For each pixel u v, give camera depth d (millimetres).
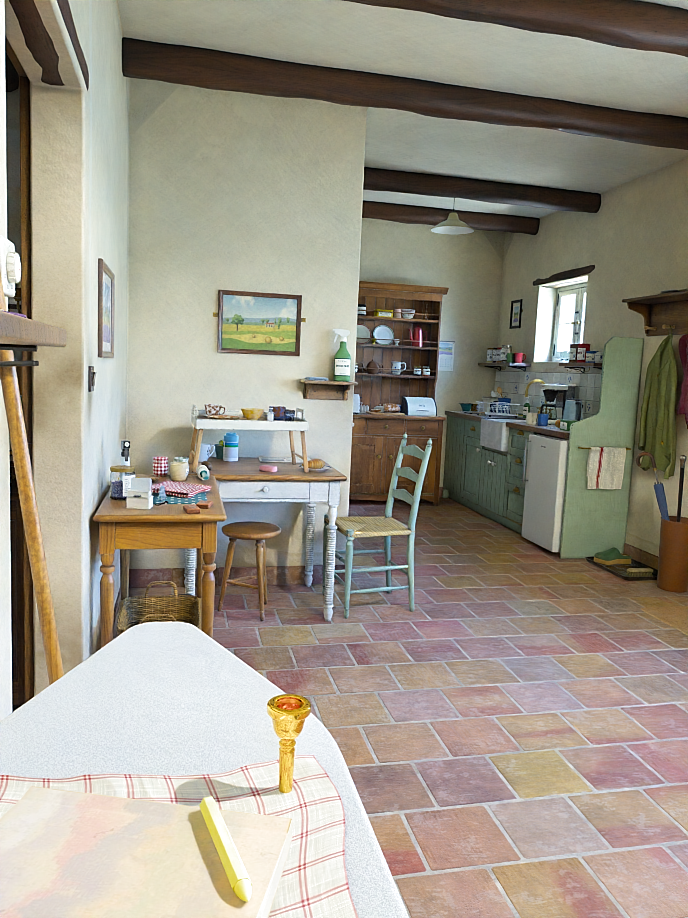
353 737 2501
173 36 3240
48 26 1702
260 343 4023
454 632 3563
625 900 1773
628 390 5070
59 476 2205
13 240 3682
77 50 1916
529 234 6753
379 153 4840
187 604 2919
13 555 2383
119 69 3176
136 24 3140
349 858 574
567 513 5084
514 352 7015
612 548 5032
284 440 4128
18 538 2372
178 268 3880
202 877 503
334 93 3513
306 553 4173
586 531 5136
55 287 2135
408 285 6791
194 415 3467
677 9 2784
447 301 7205
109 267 2889
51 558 2230
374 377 7102
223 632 3425
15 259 1099
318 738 758
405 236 7026
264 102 3872
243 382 4034
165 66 3319
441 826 2031
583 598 4219
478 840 1977
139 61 3289
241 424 3421
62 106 2079
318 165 3977
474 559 4998
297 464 3864
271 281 3999
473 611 3894
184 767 692
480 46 3201
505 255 7247
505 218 6484
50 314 2142
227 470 3530
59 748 716
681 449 4659
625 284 5277
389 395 7159
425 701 2800
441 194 5338
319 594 4069
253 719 793
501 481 6077
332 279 4074
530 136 4363
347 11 2942
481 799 2168
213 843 542
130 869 509
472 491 6693
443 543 5429
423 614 3808
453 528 5974
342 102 3569
